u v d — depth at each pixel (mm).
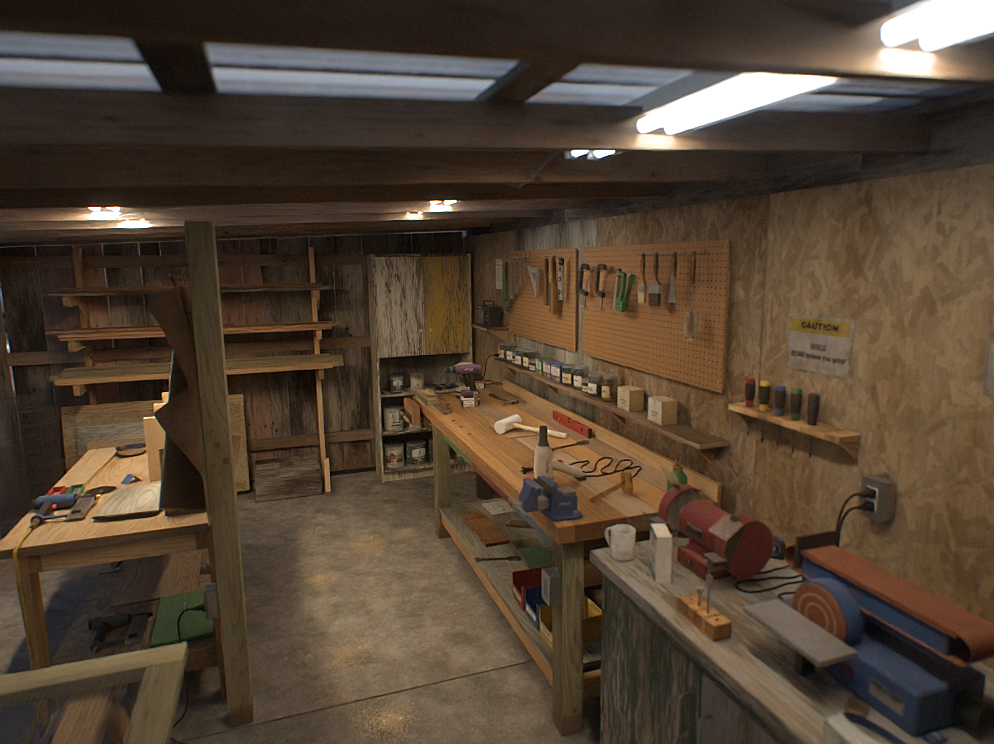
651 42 729
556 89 1316
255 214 2795
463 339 5367
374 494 5056
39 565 2386
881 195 1778
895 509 1800
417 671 2861
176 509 2593
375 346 5162
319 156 1738
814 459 2062
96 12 554
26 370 4660
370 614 3329
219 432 2355
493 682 2779
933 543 1701
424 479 5392
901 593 1428
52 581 3720
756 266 2251
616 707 2170
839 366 1945
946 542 1667
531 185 2570
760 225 2220
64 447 4652
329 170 1752
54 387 4734
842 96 1546
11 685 1624
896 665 1393
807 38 797
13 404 4432
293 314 5213
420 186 2426
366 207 2945
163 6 569
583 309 3472
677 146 1427
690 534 2044
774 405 2126
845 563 1571
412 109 1227
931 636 1332
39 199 2037
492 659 2940
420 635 3136
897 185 1731
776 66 788
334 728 2516
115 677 1650
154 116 1089
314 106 1169
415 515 4626
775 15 777
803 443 2101
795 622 1522
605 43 711
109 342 4808
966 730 1338
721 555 1864
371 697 2696
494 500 4307
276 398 5267
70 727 1527
